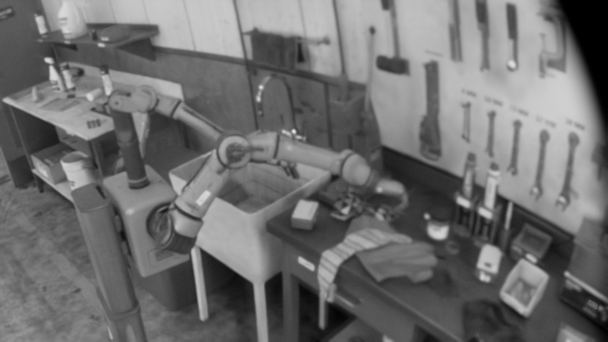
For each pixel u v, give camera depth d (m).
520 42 0.822
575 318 0.772
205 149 2.890
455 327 0.972
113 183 1.586
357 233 1.358
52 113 3.257
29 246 3.769
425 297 1.090
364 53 1.486
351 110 1.353
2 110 4.342
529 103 0.886
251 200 2.378
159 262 1.527
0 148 4.507
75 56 3.959
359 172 1.156
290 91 1.905
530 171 0.975
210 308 2.663
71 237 3.698
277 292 2.590
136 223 1.447
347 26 1.493
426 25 1.135
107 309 1.683
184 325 2.621
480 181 1.198
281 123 2.148
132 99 1.348
